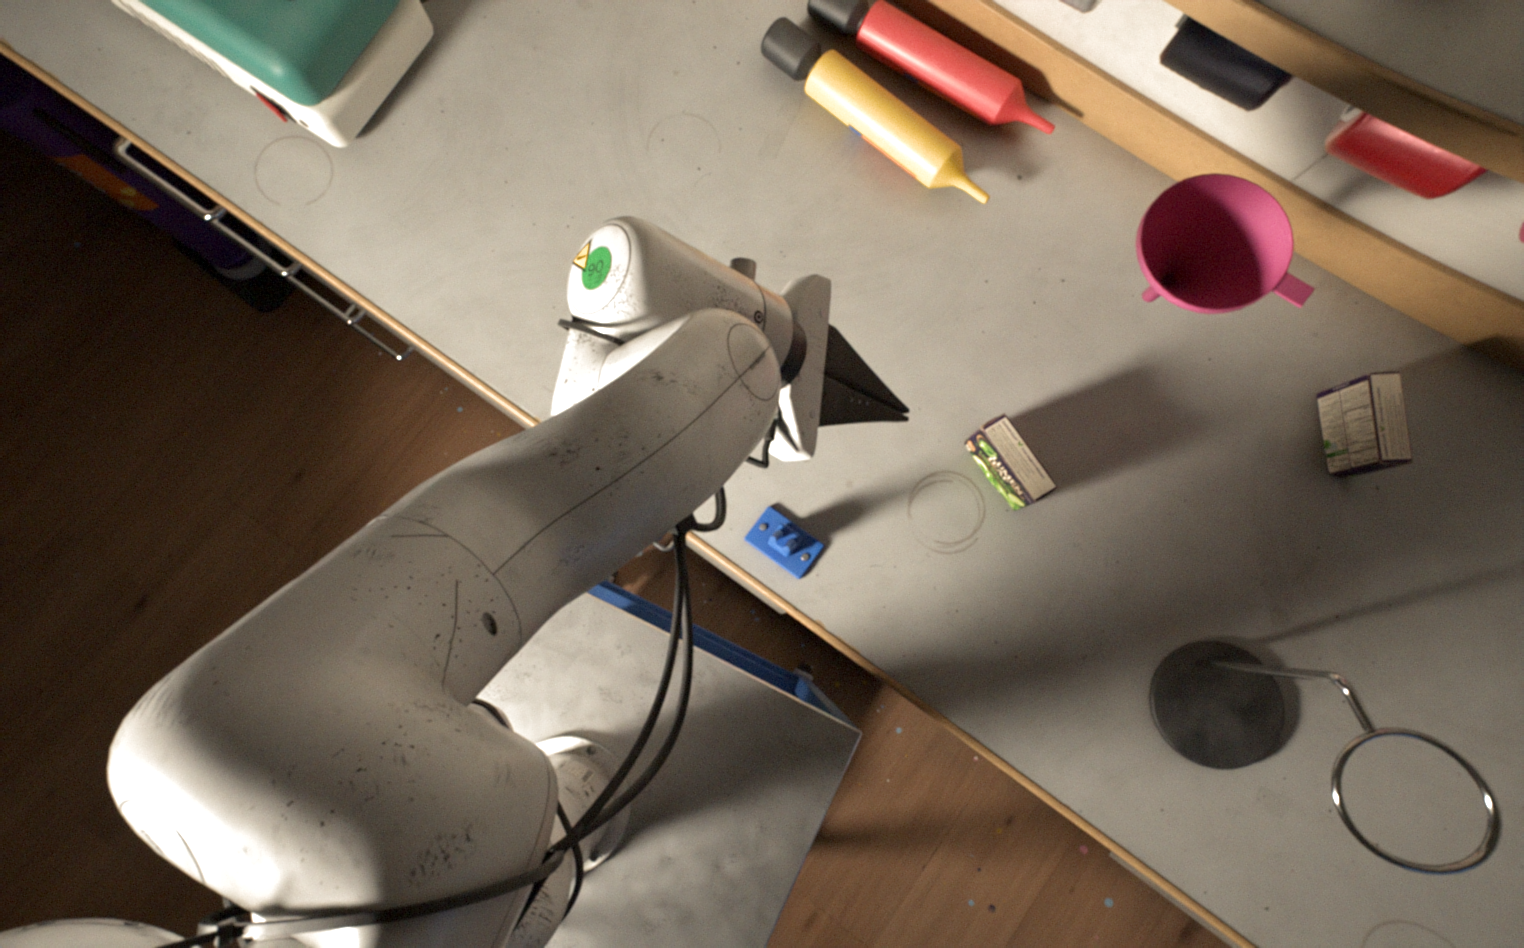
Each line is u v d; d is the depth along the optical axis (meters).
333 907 0.278
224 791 0.288
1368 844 0.661
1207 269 0.758
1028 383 0.937
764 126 0.982
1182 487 0.919
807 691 1.324
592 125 0.984
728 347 0.452
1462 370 0.935
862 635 0.899
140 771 0.297
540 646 0.897
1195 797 0.874
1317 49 0.512
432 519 0.371
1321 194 0.884
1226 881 0.863
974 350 0.943
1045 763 0.879
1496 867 0.866
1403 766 0.878
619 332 0.513
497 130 0.984
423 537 0.363
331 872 0.278
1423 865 0.660
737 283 0.556
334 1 0.863
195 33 0.889
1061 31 0.903
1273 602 0.901
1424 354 0.937
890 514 0.917
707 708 0.887
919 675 0.893
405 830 0.279
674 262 0.512
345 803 0.283
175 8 0.867
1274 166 0.887
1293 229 0.929
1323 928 0.858
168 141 0.983
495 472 0.393
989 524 0.915
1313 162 0.859
